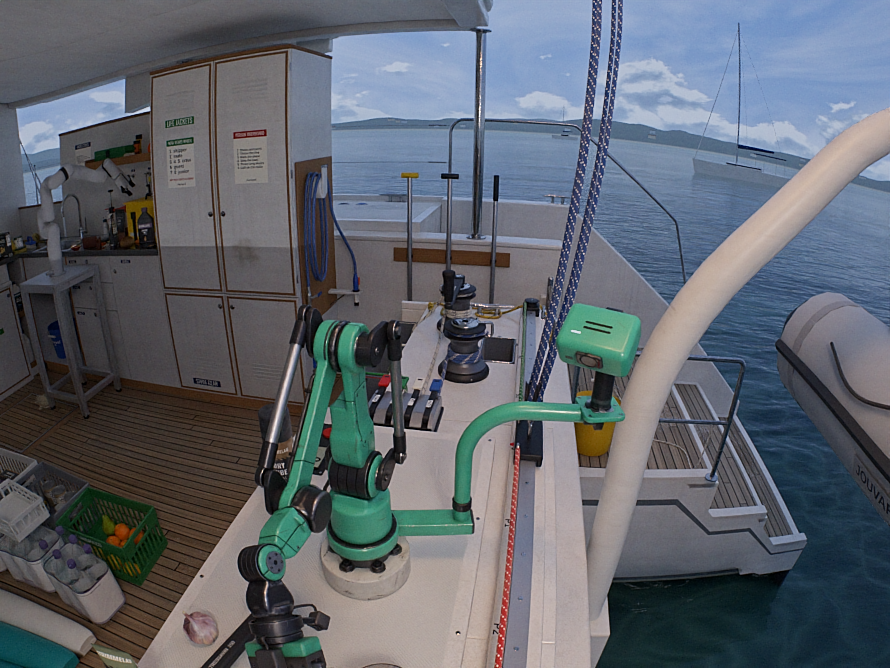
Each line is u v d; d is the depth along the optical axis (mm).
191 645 598
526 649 639
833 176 759
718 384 3801
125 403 2817
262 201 2397
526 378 1438
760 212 852
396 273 3013
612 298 3755
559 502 1289
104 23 1582
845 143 742
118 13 1500
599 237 3617
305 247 2523
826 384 1173
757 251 845
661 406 999
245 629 622
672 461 2442
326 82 2586
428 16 2364
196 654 584
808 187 786
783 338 1484
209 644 608
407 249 2907
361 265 3028
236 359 2749
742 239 860
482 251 2889
